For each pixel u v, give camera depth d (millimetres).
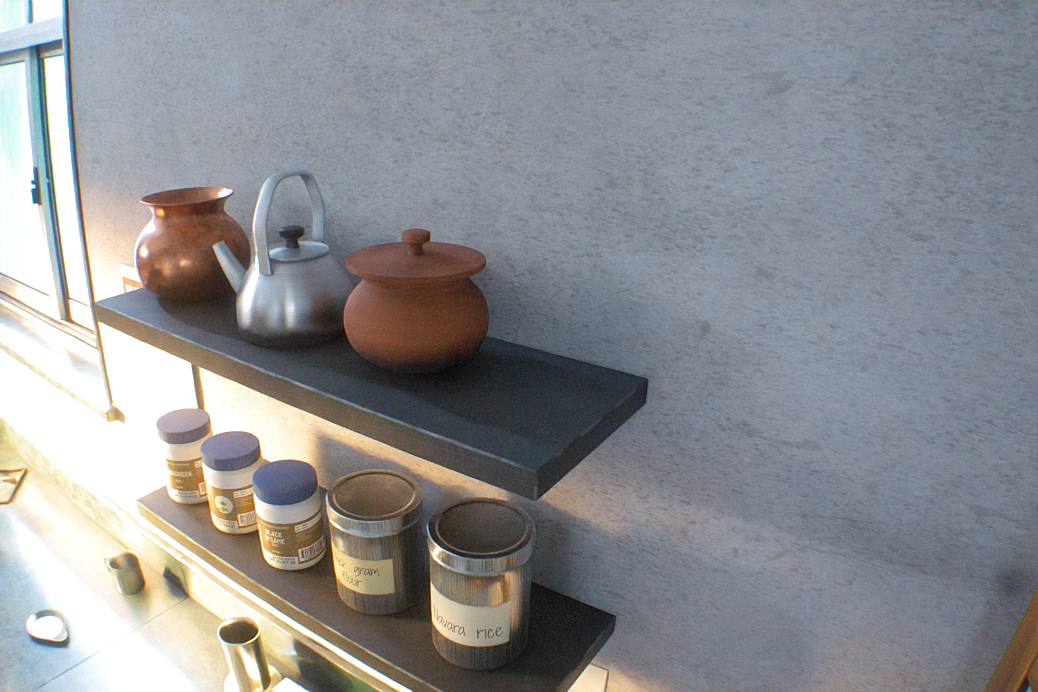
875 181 557
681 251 672
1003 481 565
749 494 711
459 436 605
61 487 1796
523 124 718
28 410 1824
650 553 800
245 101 927
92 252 1301
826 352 626
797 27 549
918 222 547
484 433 612
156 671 1276
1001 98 479
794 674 745
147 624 1397
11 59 1626
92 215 1261
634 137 660
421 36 747
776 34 561
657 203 670
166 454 985
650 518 785
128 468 1500
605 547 832
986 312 537
